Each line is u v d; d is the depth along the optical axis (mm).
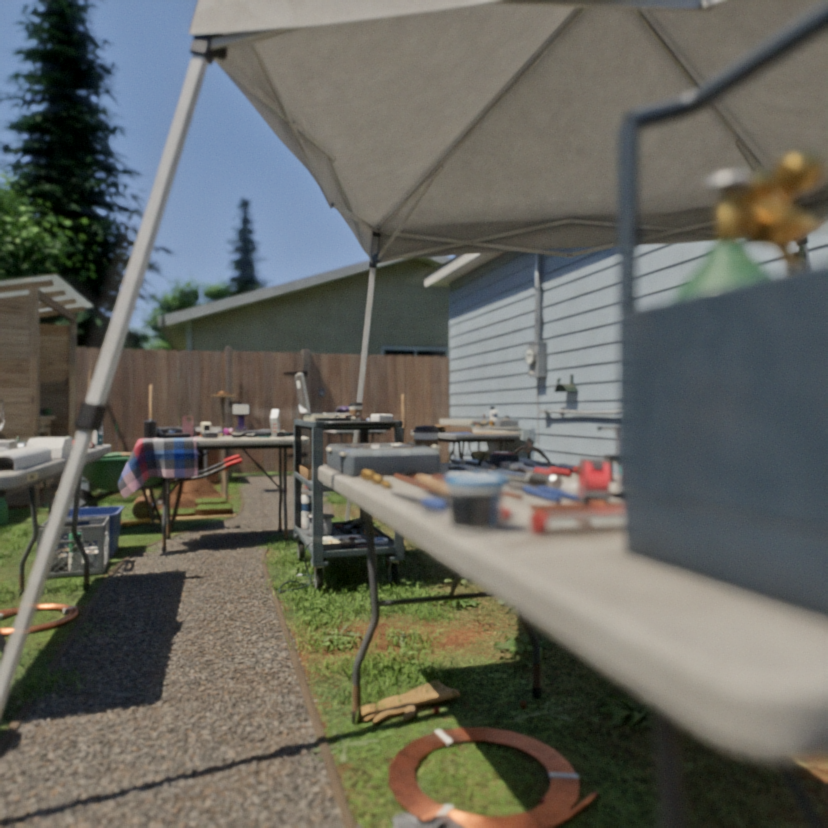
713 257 751
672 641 505
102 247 26745
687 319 700
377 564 3929
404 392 10103
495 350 8632
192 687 2213
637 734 1884
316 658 2459
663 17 2755
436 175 3572
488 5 2429
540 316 7426
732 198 761
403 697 2069
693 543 693
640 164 3445
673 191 3618
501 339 8442
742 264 726
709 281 726
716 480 661
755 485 614
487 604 3129
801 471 567
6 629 2768
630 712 1985
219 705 2069
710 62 2857
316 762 1741
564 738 1864
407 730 1907
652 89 3073
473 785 1630
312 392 9699
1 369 6314
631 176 796
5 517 5485
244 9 1672
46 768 1741
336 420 3367
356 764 1729
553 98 3144
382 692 2097
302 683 2221
